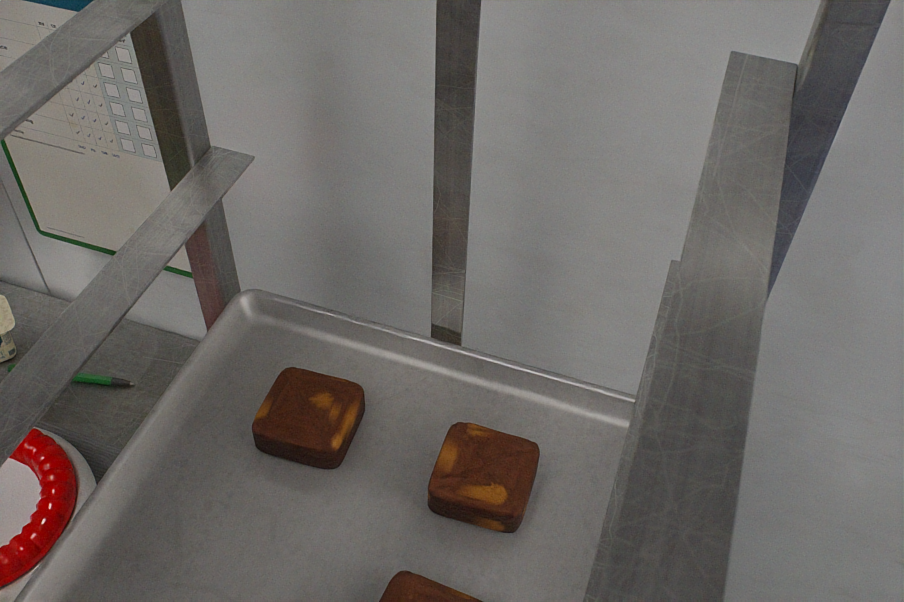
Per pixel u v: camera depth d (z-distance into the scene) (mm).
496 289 763
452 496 537
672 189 631
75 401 907
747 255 323
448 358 634
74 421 890
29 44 731
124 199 833
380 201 736
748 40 536
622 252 687
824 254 625
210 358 629
